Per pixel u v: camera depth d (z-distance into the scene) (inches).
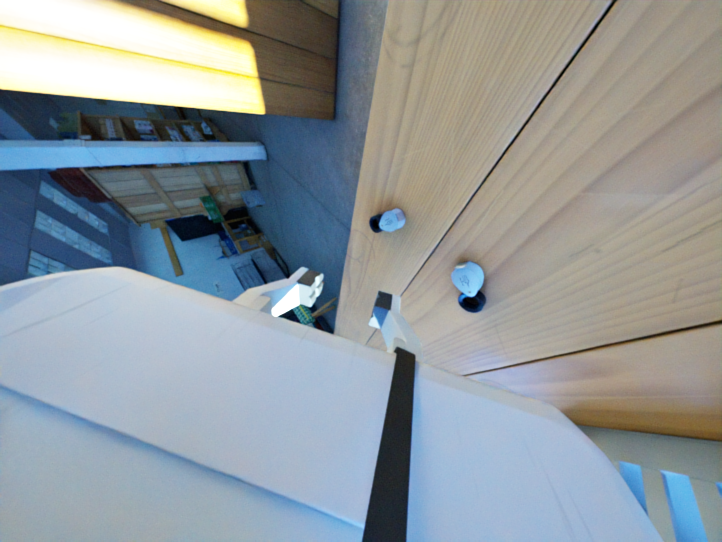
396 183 8.35
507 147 5.11
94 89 24.83
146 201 110.36
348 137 48.31
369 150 8.69
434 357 12.03
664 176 3.56
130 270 2.73
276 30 31.82
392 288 12.23
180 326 2.14
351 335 24.07
